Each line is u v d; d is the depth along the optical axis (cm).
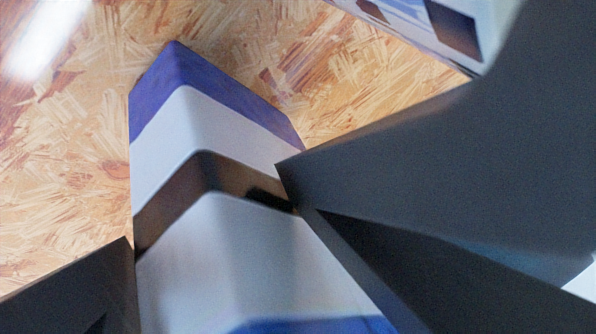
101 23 8.0
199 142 6.2
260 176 7.0
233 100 9.1
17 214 11.1
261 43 10.2
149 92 8.6
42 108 8.9
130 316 5.4
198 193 5.5
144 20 8.4
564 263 11.1
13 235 11.7
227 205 5.4
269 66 10.9
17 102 8.5
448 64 5.2
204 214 5.2
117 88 9.5
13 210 10.9
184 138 6.5
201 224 5.2
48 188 10.9
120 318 5.1
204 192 5.4
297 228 6.6
